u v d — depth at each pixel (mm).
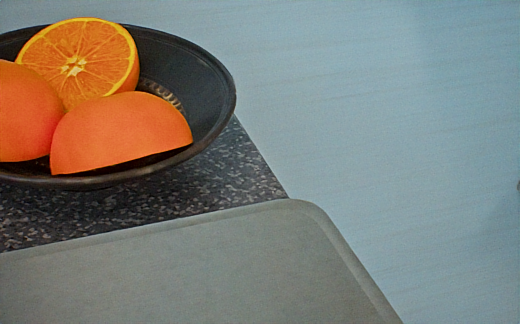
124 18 565
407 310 881
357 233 781
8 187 427
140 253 268
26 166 412
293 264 268
